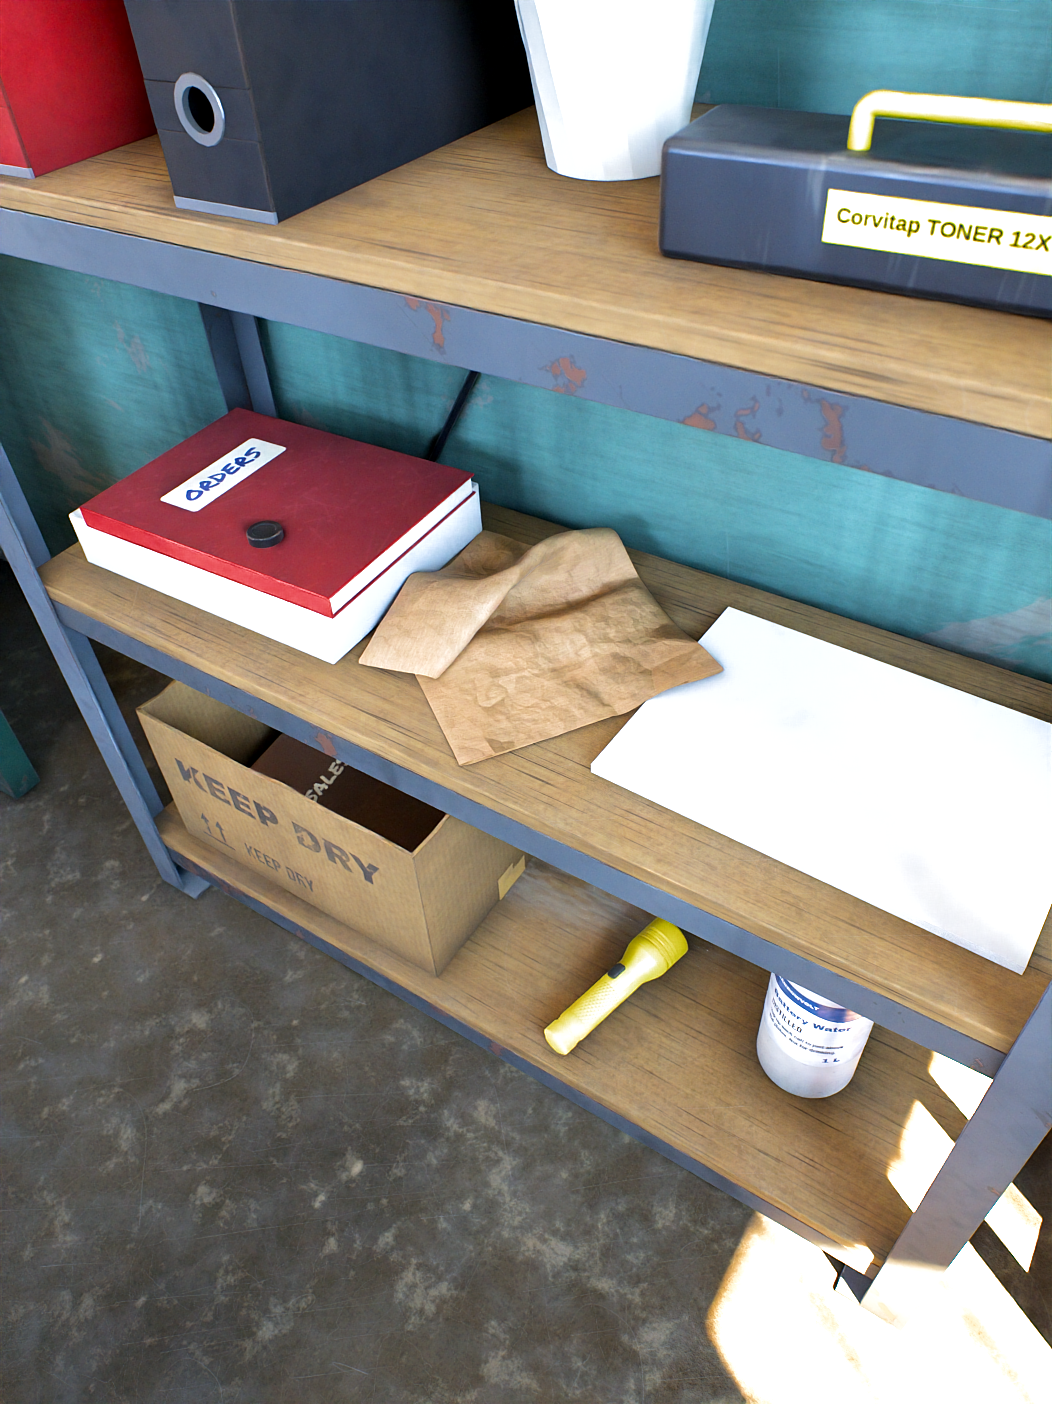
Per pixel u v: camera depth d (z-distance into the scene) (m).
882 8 0.574
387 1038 1.075
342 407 1.038
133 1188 0.973
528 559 0.821
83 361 1.249
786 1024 0.842
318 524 0.832
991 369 0.361
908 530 0.767
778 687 0.758
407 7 0.535
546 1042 0.956
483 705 0.769
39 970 1.156
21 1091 1.050
